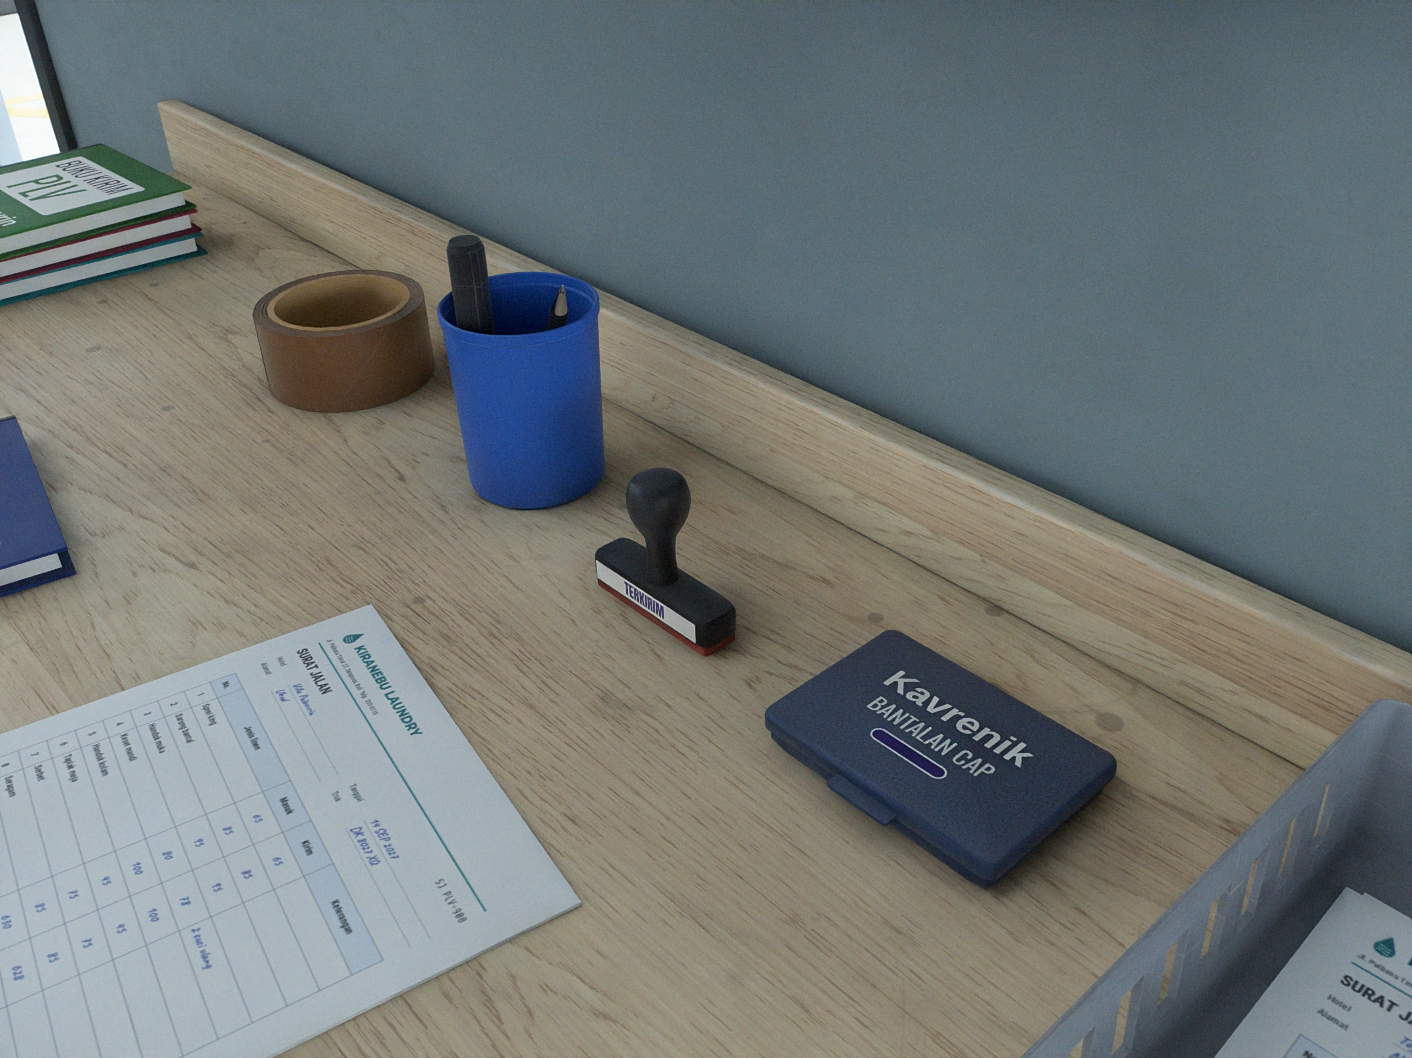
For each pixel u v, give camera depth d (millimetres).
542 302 683
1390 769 447
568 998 422
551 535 650
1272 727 504
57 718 540
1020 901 451
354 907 453
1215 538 525
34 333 867
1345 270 443
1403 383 444
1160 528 543
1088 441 553
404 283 800
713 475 696
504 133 793
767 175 636
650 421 744
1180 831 477
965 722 502
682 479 557
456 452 722
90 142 1389
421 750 519
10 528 636
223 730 531
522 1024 414
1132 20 465
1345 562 486
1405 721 437
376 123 907
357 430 746
